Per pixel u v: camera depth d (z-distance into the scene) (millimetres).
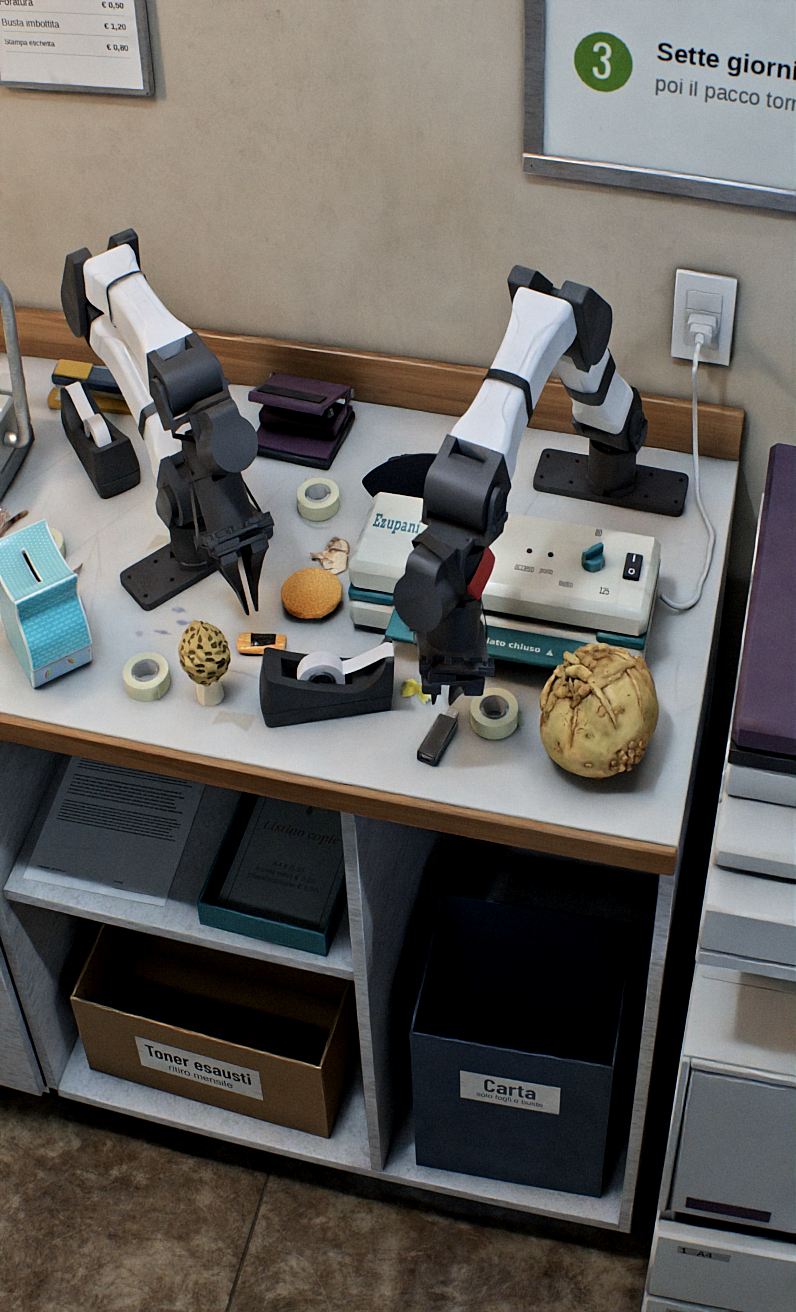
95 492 2245
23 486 2257
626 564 1992
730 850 1735
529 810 1883
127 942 2670
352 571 2021
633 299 2163
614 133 2012
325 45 2038
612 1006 2503
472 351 2277
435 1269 2494
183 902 2267
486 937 2460
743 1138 1977
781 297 2105
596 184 2071
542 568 2001
